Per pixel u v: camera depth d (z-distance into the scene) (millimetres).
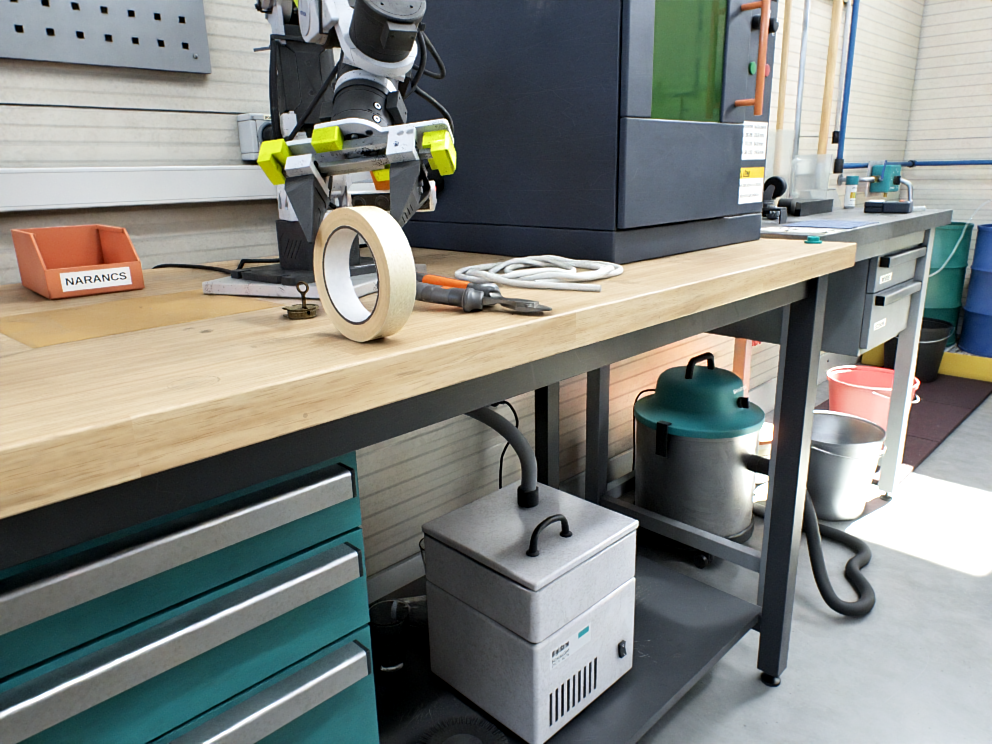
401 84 659
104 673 465
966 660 1507
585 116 978
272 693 578
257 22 1216
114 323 679
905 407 2125
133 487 467
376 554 1622
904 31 3418
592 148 981
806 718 1360
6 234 1016
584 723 1150
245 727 550
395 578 1661
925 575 1819
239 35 1197
